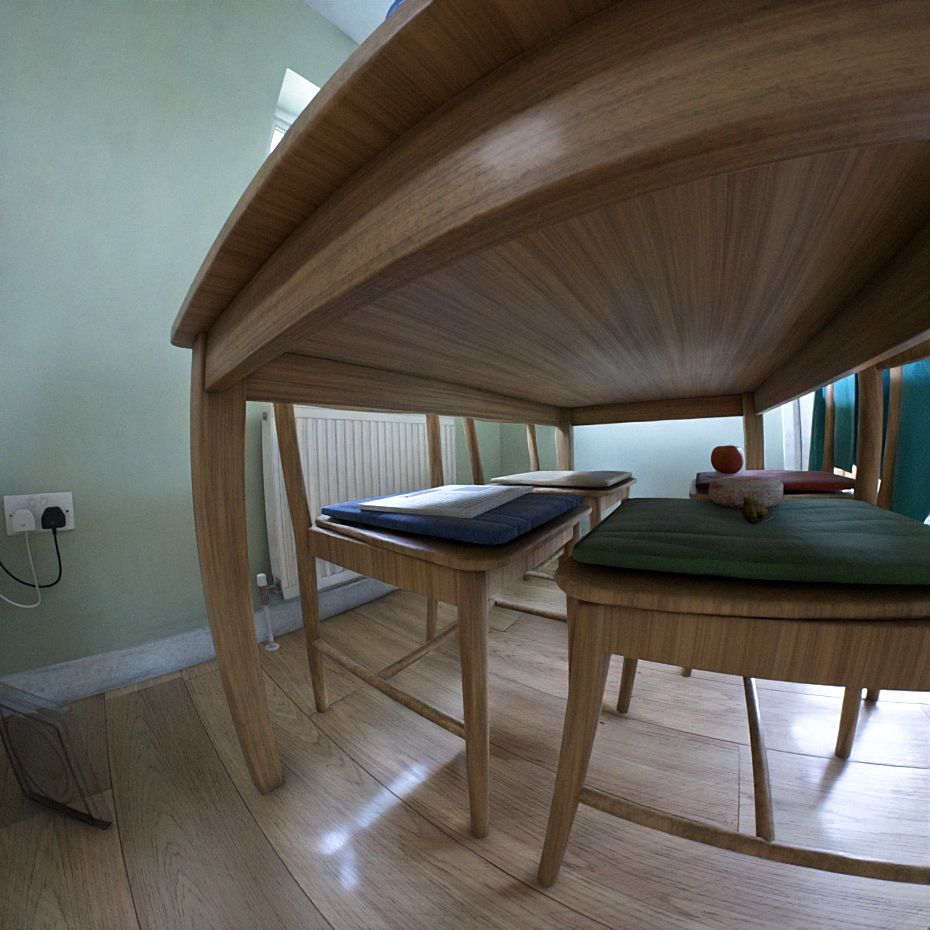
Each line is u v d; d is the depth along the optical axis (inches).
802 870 7.10
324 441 38.70
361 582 46.03
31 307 17.80
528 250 10.11
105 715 17.85
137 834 9.95
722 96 2.28
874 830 7.00
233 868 9.89
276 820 13.34
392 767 18.42
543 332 18.30
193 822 11.85
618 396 42.83
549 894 9.68
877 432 12.91
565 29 3.23
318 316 7.58
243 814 13.25
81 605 20.67
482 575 14.02
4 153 13.13
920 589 5.22
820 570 6.82
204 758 16.74
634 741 18.97
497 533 14.59
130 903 6.43
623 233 8.82
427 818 14.53
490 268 11.31
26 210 15.94
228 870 9.71
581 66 3.19
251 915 7.81
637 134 2.93
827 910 4.95
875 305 8.52
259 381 18.06
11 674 14.84
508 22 3.22
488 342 20.05
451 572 14.43
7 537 16.55
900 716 12.35
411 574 15.96
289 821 13.44
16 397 17.46
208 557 14.56
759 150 2.50
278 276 8.72
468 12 3.08
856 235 6.44
